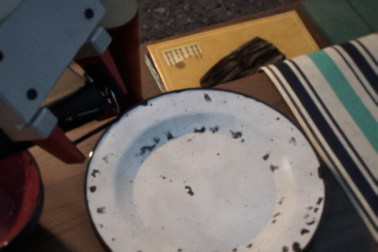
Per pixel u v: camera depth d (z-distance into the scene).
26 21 0.372
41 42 0.379
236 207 0.763
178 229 0.746
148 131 0.809
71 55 0.395
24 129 0.385
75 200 0.778
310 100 0.865
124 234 0.725
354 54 0.912
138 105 0.821
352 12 1.387
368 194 0.789
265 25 1.359
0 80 0.357
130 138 0.799
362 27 1.363
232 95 0.834
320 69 0.895
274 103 0.866
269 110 0.822
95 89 0.422
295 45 1.329
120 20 1.035
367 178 0.801
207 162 0.797
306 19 1.397
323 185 0.761
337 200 0.785
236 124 0.820
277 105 0.864
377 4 1.403
